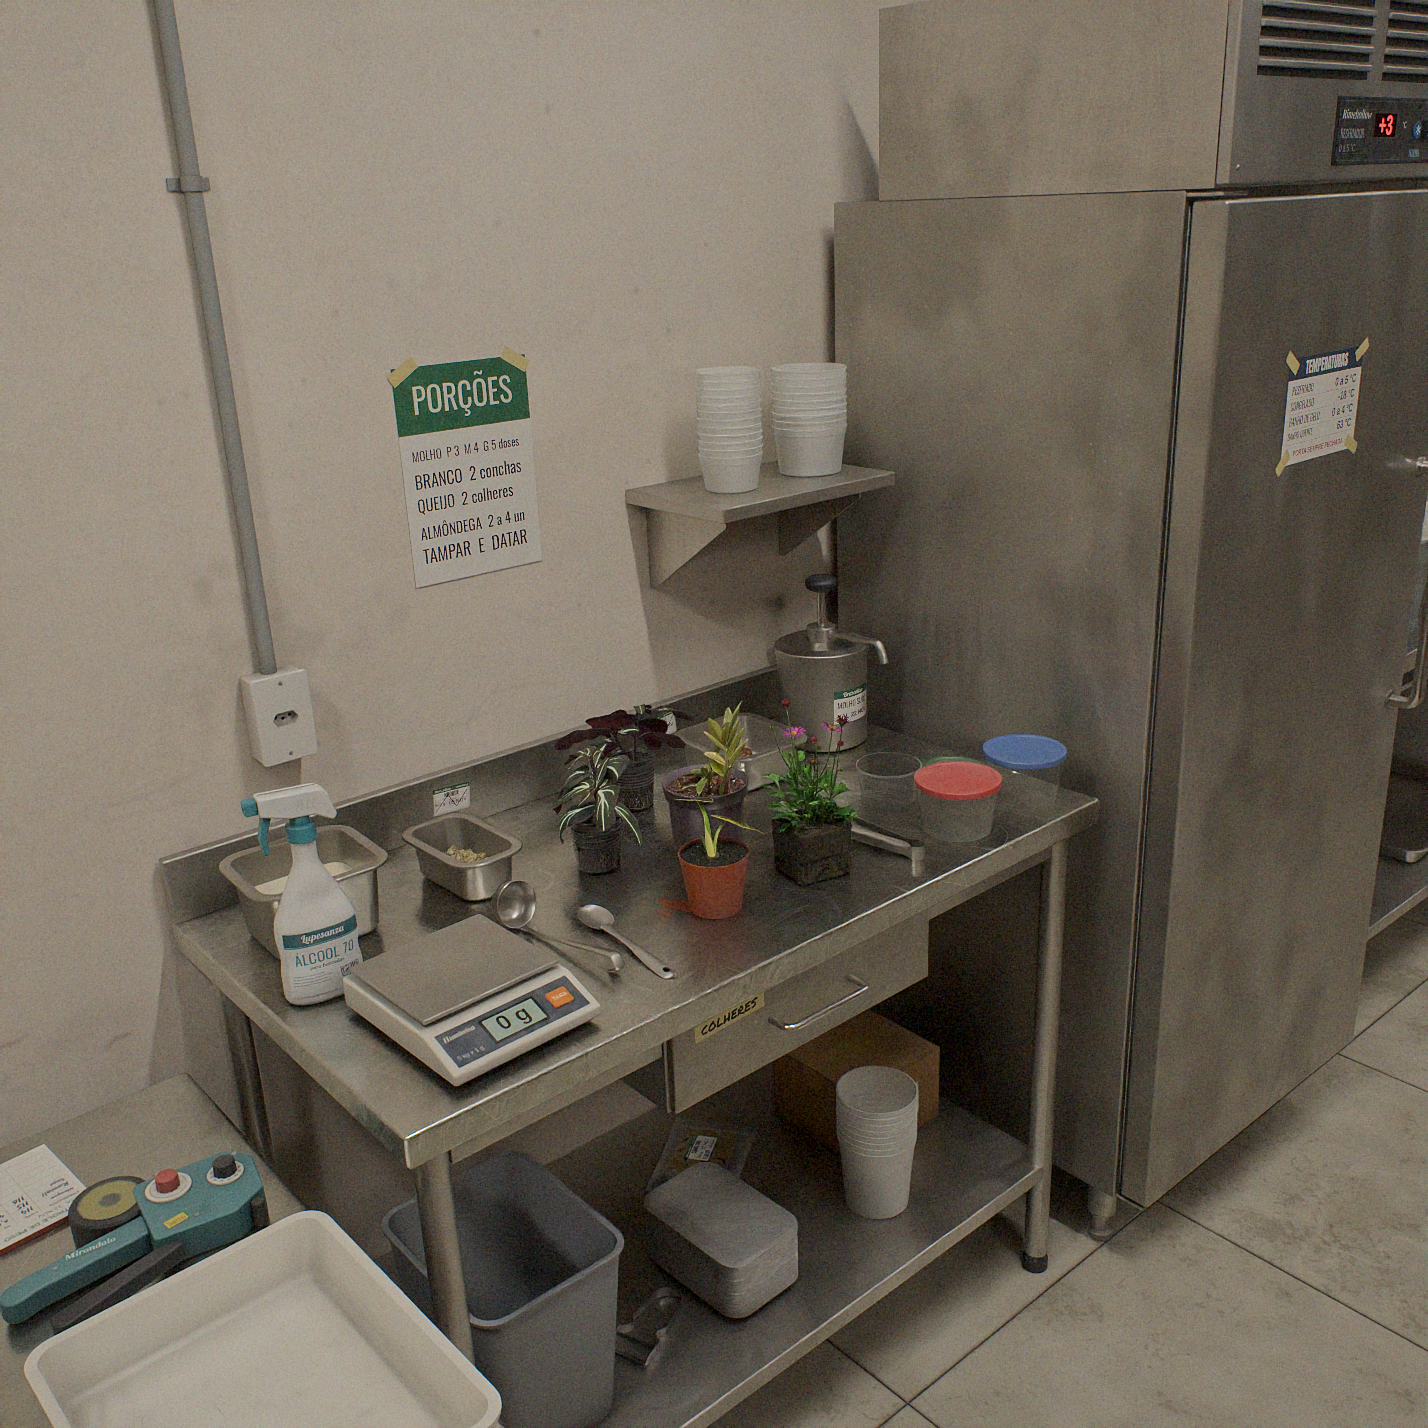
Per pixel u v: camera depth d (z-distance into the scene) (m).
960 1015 2.469
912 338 2.164
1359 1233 2.402
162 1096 1.719
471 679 2.037
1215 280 1.769
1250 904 2.239
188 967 1.852
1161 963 2.106
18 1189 1.551
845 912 1.761
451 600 1.983
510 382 1.961
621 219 2.019
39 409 1.573
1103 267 1.882
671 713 2.274
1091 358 1.932
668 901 1.806
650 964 1.649
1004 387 2.055
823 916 1.754
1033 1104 2.237
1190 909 2.108
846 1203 2.198
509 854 1.809
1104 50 1.802
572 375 2.027
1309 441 2.007
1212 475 1.857
